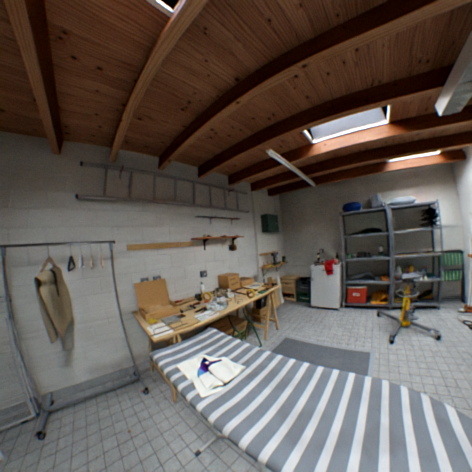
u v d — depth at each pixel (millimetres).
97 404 726
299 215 3698
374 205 2452
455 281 1555
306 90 958
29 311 659
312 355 1568
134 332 1391
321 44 502
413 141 1337
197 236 2180
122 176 1450
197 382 435
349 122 1415
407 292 1550
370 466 117
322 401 322
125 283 1418
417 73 536
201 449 560
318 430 232
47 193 857
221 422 287
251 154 2033
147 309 1371
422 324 1389
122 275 1405
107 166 1255
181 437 644
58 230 946
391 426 175
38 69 277
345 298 2858
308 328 2214
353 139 1431
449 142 1016
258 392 403
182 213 2028
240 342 725
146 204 1668
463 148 1122
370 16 312
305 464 155
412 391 231
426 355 914
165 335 1028
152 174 1677
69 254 1016
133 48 474
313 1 327
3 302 513
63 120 724
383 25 297
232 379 473
